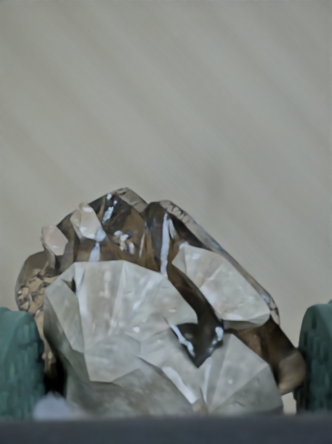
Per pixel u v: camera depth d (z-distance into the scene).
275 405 0.104
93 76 0.178
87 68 0.178
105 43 0.180
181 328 0.103
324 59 0.192
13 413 0.097
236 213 0.181
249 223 0.181
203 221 0.179
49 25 0.177
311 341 0.107
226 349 0.103
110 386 0.108
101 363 0.104
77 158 0.174
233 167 0.183
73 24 0.179
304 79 0.190
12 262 0.167
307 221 0.185
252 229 0.181
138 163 0.177
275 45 0.190
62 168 0.173
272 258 0.181
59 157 0.173
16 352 0.101
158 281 0.102
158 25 0.183
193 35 0.185
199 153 0.181
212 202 0.180
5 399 0.091
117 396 0.109
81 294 0.106
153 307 0.103
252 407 0.103
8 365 0.094
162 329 0.102
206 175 0.181
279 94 0.188
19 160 0.171
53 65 0.176
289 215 0.184
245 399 0.103
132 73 0.180
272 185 0.184
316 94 0.191
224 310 0.100
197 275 0.100
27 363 0.105
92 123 0.176
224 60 0.186
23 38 0.175
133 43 0.181
